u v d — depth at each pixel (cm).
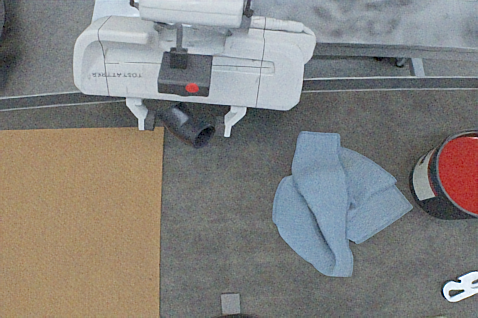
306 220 46.4
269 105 36.1
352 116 50.0
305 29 32.4
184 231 46.2
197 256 45.4
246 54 32.4
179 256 45.4
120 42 30.4
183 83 26.7
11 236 45.5
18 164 47.9
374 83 49.4
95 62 32.4
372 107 50.4
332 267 43.9
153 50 32.2
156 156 48.2
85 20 151.0
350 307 44.0
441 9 70.4
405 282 44.7
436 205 42.8
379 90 51.0
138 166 47.9
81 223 46.0
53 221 46.1
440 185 39.3
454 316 43.6
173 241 45.9
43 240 45.4
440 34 68.8
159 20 23.7
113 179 47.4
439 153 40.2
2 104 48.7
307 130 49.5
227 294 44.0
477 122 50.0
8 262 44.7
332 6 70.1
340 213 43.9
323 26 68.9
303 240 45.7
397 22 69.4
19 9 152.9
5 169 47.7
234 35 31.8
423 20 69.6
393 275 44.9
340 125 49.7
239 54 32.4
